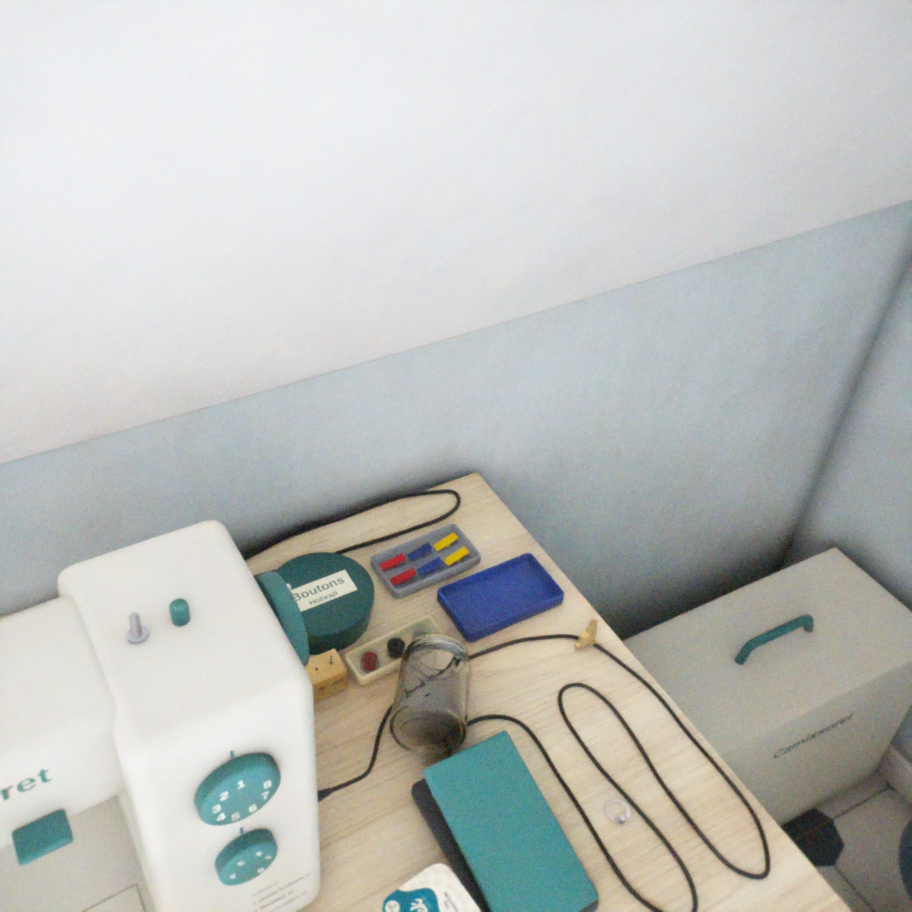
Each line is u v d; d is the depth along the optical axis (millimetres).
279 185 742
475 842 850
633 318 1252
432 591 1104
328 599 1043
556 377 1246
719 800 942
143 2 558
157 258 756
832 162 1161
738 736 1443
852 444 1665
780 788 1631
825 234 1344
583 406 1308
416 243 900
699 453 1520
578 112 833
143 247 738
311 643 1022
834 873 1701
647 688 1026
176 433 1004
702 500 1609
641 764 963
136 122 630
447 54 699
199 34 592
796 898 883
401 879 872
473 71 727
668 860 898
